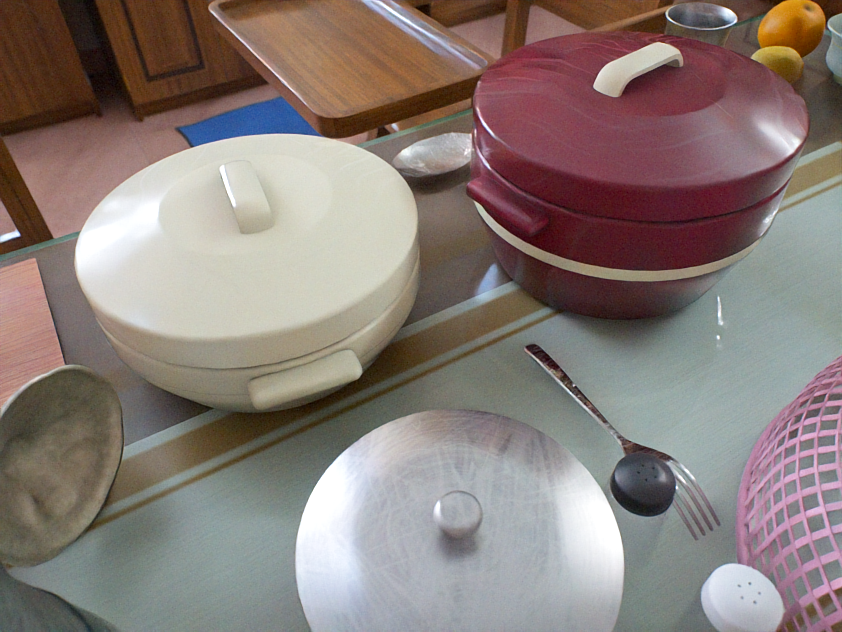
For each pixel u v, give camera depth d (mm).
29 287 582
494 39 2742
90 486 432
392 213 472
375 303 433
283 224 446
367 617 304
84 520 424
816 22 804
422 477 349
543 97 485
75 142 2246
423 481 347
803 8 807
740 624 308
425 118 1176
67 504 419
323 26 981
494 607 302
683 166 432
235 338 396
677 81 488
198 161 512
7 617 216
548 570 314
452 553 319
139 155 2181
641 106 464
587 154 443
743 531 403
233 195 446
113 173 2109
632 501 354
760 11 2856
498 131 474
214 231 443
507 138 467
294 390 412
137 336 410
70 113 2337
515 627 297
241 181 455
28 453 409
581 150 446
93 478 434
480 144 499
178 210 460
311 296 414
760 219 469
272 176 487
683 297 513
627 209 437
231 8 1024
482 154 500
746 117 461
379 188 490
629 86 484
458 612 301
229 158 505
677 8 748
